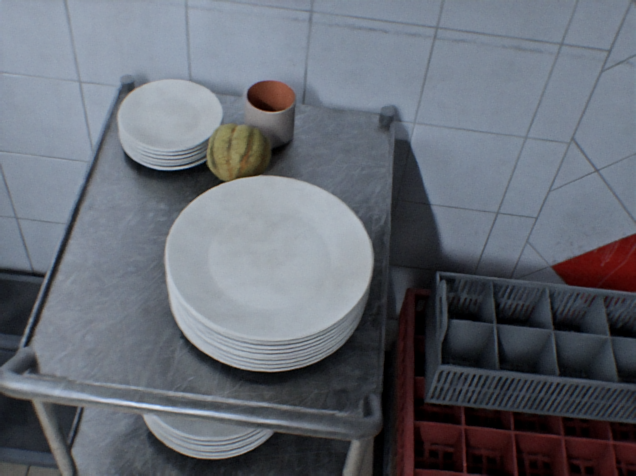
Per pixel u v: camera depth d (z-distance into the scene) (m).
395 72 1.352
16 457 1.696
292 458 1.321
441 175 1.529
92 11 1.310
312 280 1.037
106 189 1.209
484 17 1.254
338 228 1.086
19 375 0.957
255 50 1.343
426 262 1.734
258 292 1.018
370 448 1.920
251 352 0.987
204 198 1.091
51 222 1.746
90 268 1.116
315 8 1.270
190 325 1.005
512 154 1.471
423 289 1.650
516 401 1.477
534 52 1.296
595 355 1.525
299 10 1.276
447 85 1.363
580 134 1.419
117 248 1.142
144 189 1.215
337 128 1.334
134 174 1.232
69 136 1.537
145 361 1.033
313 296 1.021
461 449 1.461
